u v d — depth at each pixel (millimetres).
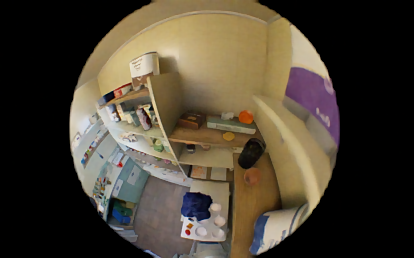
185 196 675
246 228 116
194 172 957
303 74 57
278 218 62
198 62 425
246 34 240
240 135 469
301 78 67
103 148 712
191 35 295
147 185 1359
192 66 446
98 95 509
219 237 284
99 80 393
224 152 702
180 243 427
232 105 596
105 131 743
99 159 569
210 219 486
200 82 517
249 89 491
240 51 335
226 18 181
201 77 493
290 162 198
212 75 475
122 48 249
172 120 500
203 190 756
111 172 665
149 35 251
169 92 413
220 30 257
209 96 577
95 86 378
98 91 483
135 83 352
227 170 977
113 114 530
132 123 572
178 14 155
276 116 112
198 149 730
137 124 528
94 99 438
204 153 697
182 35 293
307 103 68
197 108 652
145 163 1108
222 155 679
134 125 547
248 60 362
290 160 201
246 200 210
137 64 277
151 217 778
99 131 592
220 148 738
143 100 642
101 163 597
